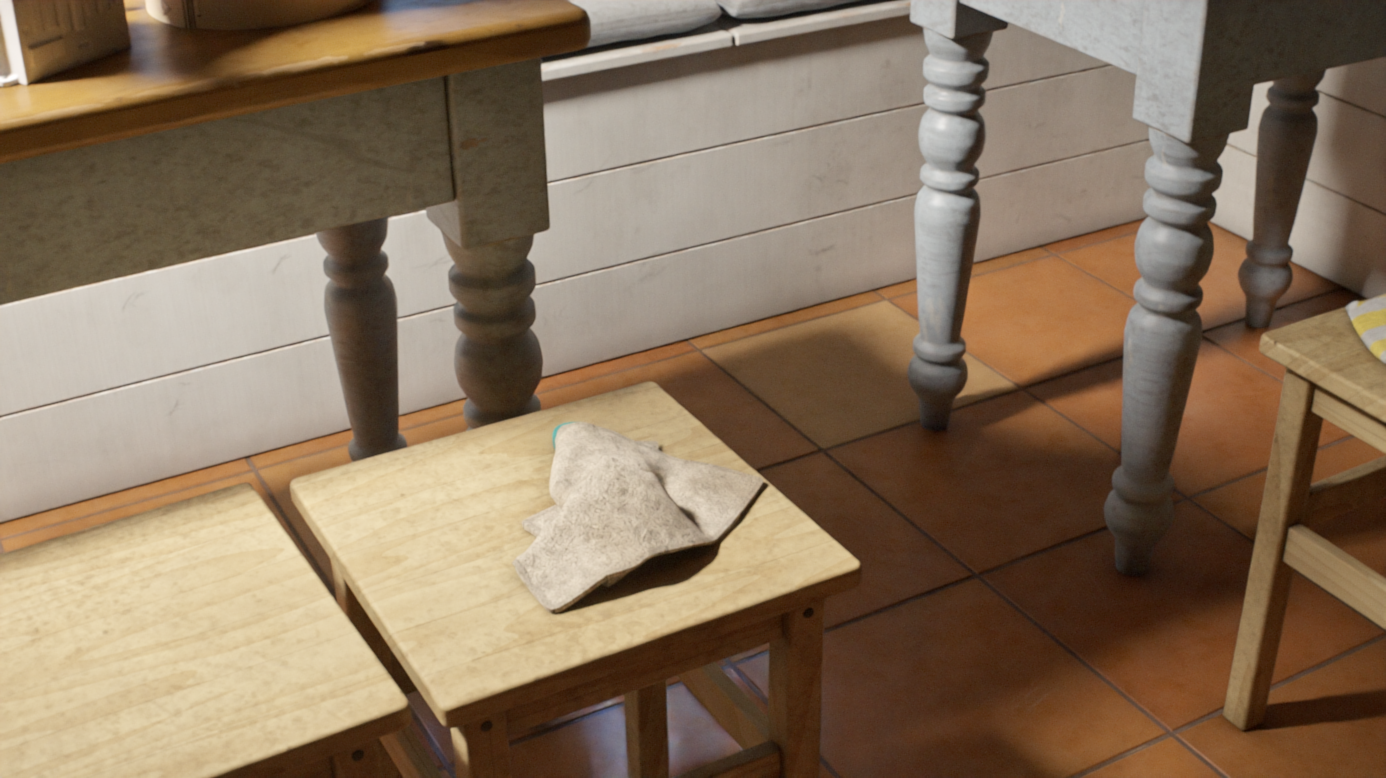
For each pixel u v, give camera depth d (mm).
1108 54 1786
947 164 2107
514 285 1537
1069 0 1818
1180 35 1676
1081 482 2196
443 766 1735
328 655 1166
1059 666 1868
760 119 2442
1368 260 2631
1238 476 2205
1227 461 2237
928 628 1930
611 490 1264
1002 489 2183
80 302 2055
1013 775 1715
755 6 2352
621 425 1436
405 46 1347
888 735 1771
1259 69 1723
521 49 1397
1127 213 2902
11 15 1245
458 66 1375
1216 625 1928
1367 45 1792
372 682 1140
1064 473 2216
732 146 2438
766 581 1239
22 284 1307
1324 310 2623
